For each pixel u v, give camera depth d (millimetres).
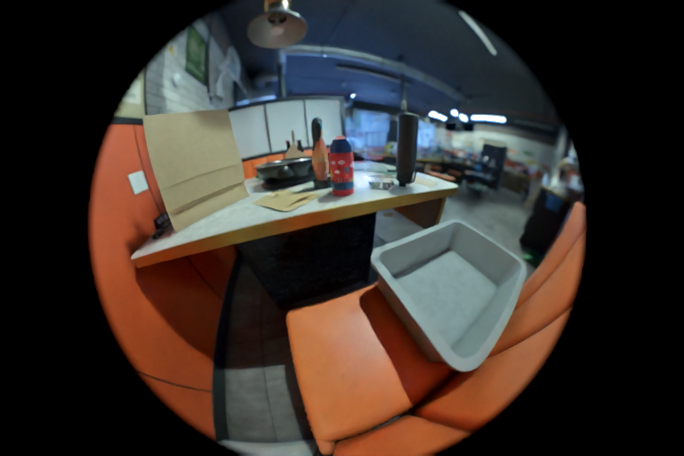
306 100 1199
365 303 407
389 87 3082
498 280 323
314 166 467
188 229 305
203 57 381
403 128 362
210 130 322
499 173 2763
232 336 596
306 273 714
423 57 1331
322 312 392
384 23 725
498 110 2097
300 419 264
